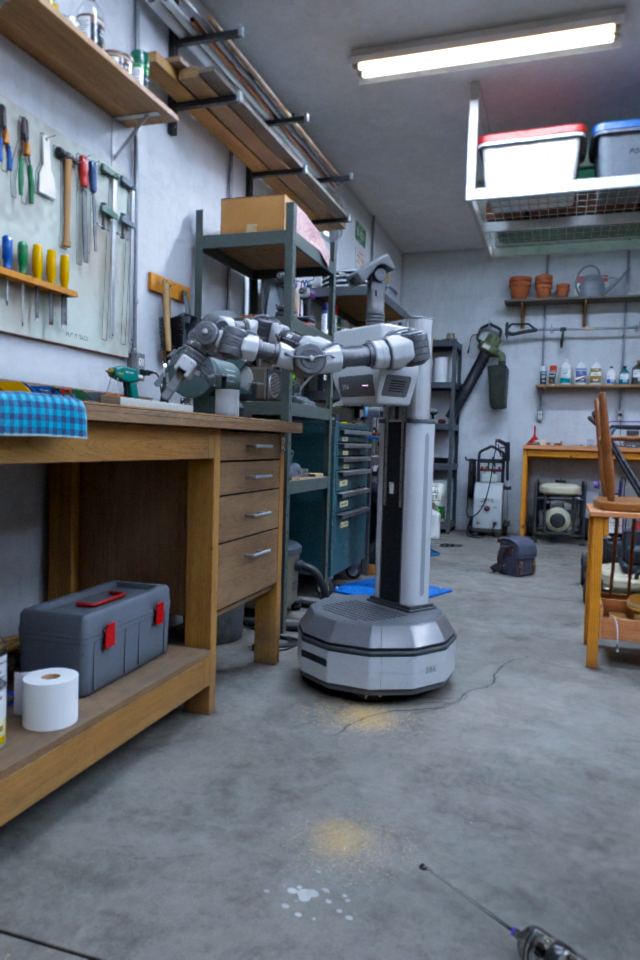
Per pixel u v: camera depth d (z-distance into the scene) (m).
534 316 6.725
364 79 3.600
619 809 1.645
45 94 2.239
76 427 1.382
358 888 1.324
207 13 3.187
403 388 2.343
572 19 3.148
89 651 1.699
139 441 1.707
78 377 2.444
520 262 6.745
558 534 6.072
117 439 1.622
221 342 2.021
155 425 1.772
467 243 6.692
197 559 2.115
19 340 2.174
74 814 1.555
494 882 1.355
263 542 2.464
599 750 1.962
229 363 2.509
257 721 2.090
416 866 1.398
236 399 2.183
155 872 1.356
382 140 4.482
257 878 1.345
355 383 2.361
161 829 1.504
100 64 2.204
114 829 1.499
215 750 1.889
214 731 2.011
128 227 2.653
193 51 2.977
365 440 4.247
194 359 2.019
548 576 4.599
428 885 1.340
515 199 3.908
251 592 2.385
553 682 2.517
